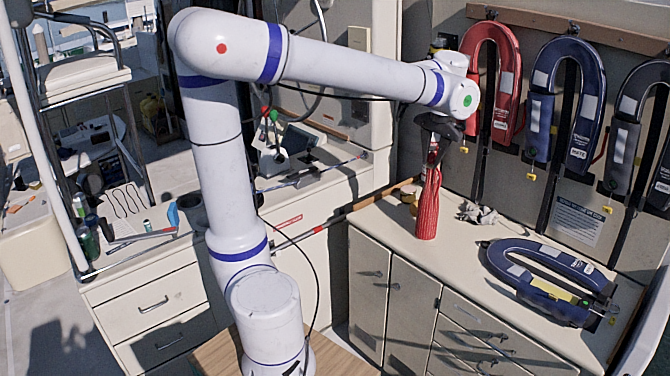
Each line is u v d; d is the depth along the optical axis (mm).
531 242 1375
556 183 1304
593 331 1032
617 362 981
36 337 2049
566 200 1344
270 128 2393
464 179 1699
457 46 1483
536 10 1181
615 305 1100
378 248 1541
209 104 782
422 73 861
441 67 1038
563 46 1086
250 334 861
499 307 1166
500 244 1391
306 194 1687
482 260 1362
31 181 2917
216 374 1008
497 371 1242
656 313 927
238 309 845
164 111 4620
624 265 1219
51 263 2482
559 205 1374
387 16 1591
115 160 4062
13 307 2251
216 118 801
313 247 1841
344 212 1881
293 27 1996
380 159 1908
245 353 940
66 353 1973
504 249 1370
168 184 3722
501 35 1239
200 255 1455
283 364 917
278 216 1633
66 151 2642
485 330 1230
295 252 1777
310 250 1836
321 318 2098
